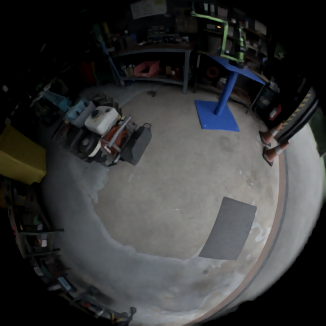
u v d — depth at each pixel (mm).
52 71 1959
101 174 1103
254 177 867
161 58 1528
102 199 986
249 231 634
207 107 1324
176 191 950
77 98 2135
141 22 724
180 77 1305
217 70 1161
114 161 842
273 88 612
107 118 712
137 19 647
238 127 1138
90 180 1088
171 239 768
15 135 563
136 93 1658
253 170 901
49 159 1357
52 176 1189
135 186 1012
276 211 600
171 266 634
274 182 767
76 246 736
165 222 844
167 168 1050
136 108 1470
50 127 1857
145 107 1454
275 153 748
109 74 1653
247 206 762
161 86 1675
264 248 431
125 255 719
